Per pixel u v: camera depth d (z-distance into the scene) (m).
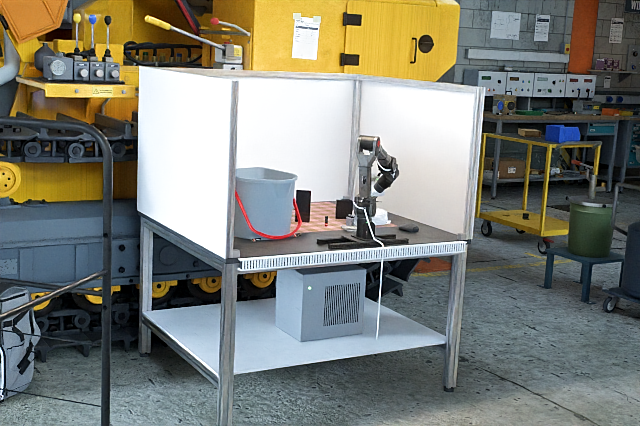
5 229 4.252
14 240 4.265
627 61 11.409
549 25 10.679
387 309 4.714
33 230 4.314
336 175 4.940
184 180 3.862
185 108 3.815
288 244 3.846
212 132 3.585
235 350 3.977
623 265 6.096
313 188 4.883
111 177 2.943
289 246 3.810
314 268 4.197
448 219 4.287
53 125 2.959
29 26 4.538
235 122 3.459
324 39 4.827
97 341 4.486
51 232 4.354
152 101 4.153
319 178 4.890
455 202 4.236
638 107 11.684
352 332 4.262
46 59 4.368
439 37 5.200
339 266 4.259
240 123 4.600
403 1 5.034
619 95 11.405
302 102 4.754
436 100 4.324
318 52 4.823
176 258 4.644
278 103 4.686
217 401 3.706
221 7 4.934
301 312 4.103
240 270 3.553
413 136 4.496
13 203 4.393
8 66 4.763
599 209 5.950
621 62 11.383
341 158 4.936
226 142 3.475
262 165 4.705
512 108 9.793
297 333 4.145
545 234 7.220
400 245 3.955
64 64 4.275
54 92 4.173
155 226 4.242
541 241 7.278
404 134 4.561
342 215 4.449
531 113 9.895
